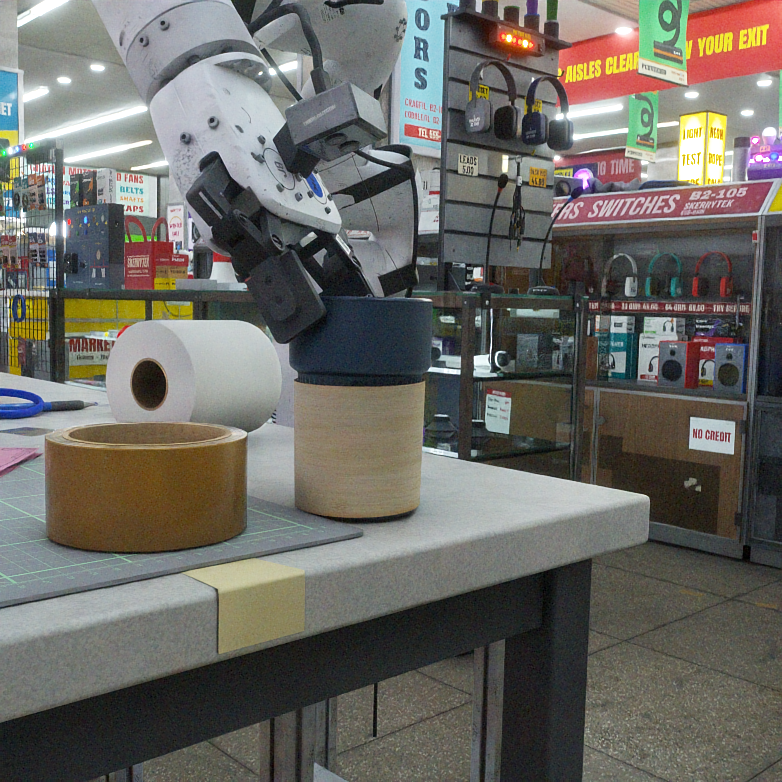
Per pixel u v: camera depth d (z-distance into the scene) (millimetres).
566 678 594
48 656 335
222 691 427
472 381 2366
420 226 4631
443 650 525
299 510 517
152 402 750
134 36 536
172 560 413
